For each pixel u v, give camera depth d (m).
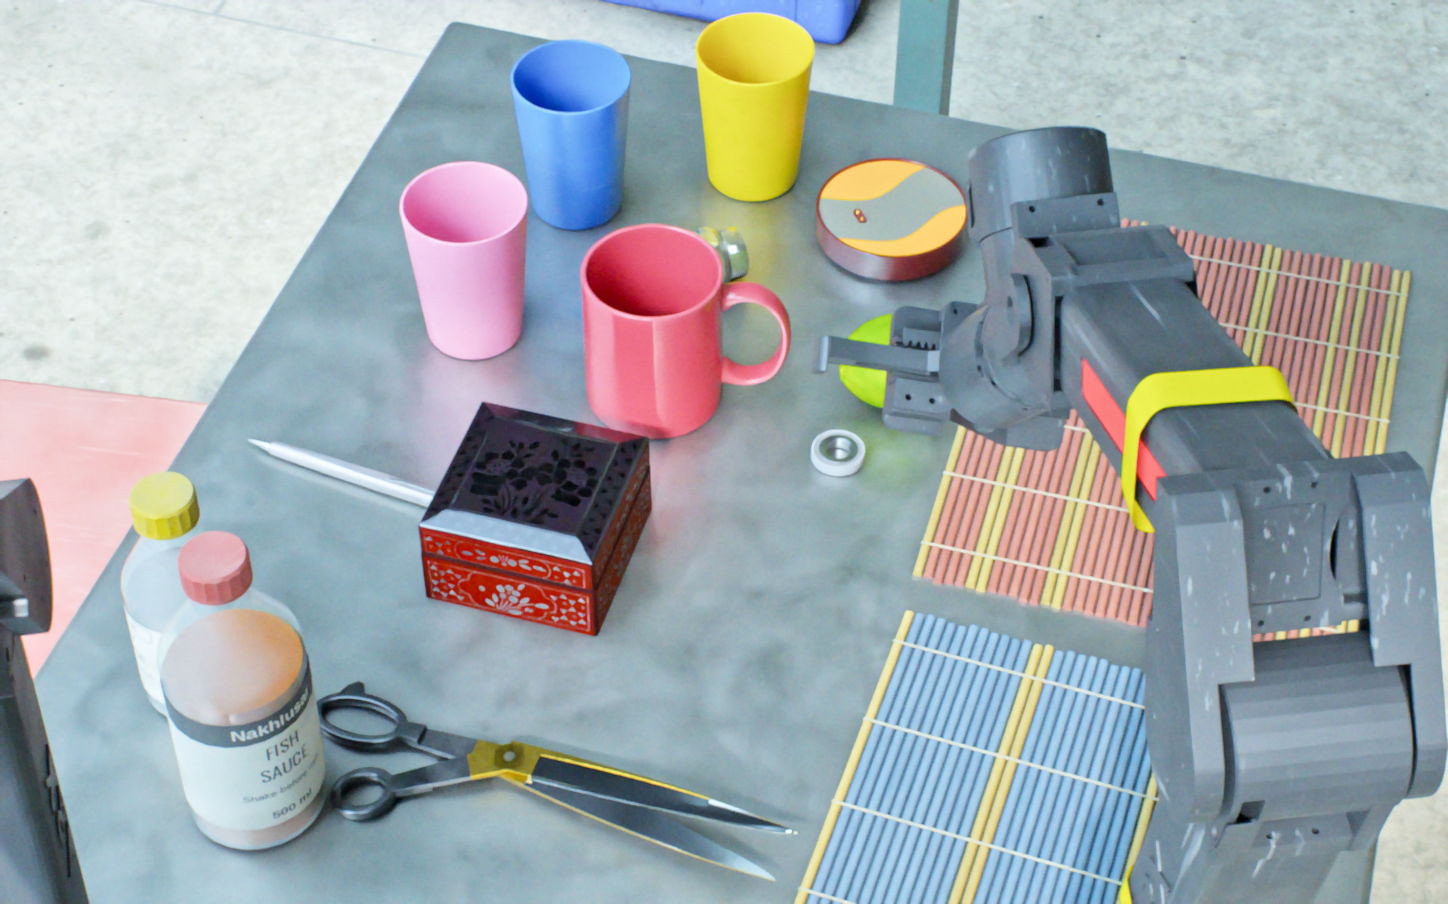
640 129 1.668
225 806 1.243
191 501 1.240
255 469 1.454
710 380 1.459
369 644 1.364
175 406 1.889
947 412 1.210
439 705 1.336
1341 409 1.486
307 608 1.382
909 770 1.304
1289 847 0.867
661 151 1.652
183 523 1.241
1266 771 0.827
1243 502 0.831
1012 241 1.103
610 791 1.279
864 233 1.566
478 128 1.668
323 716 1.331
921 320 1.225
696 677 1.349
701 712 1.333
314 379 1.505
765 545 1.414
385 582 1.395
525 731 1.324
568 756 1.294
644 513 1.416
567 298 1.555
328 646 1.363
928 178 1.602
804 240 1.592
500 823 1.284
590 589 1.340
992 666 1.351
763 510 1.433
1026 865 1.264
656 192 1.624
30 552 0.889
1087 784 1.299
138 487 1.245
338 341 1.527
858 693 1.342
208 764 1.221
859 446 1.459
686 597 1.388
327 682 1.346
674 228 1.453
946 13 2.426
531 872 1.263
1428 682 0.831
